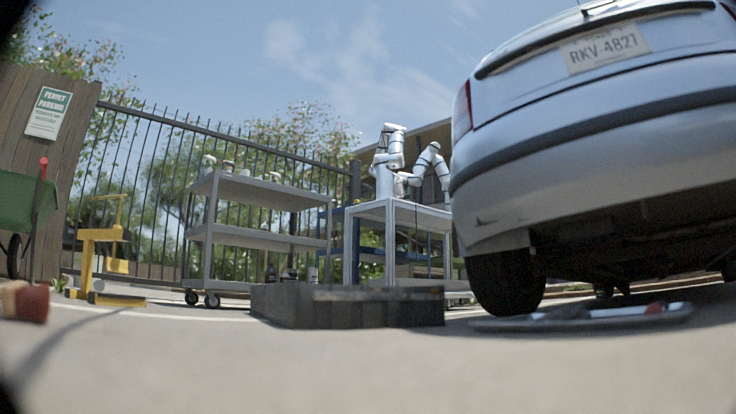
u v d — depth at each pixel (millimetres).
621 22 902
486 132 1224
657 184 790
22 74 1690
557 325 797
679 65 738
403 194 3228
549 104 1031
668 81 754
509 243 1328
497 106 1237
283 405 284
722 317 539
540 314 1211
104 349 390
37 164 1853
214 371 390
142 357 396
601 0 1165
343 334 961
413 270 4003
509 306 1482
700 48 706
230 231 2011
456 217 1414
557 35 1040
